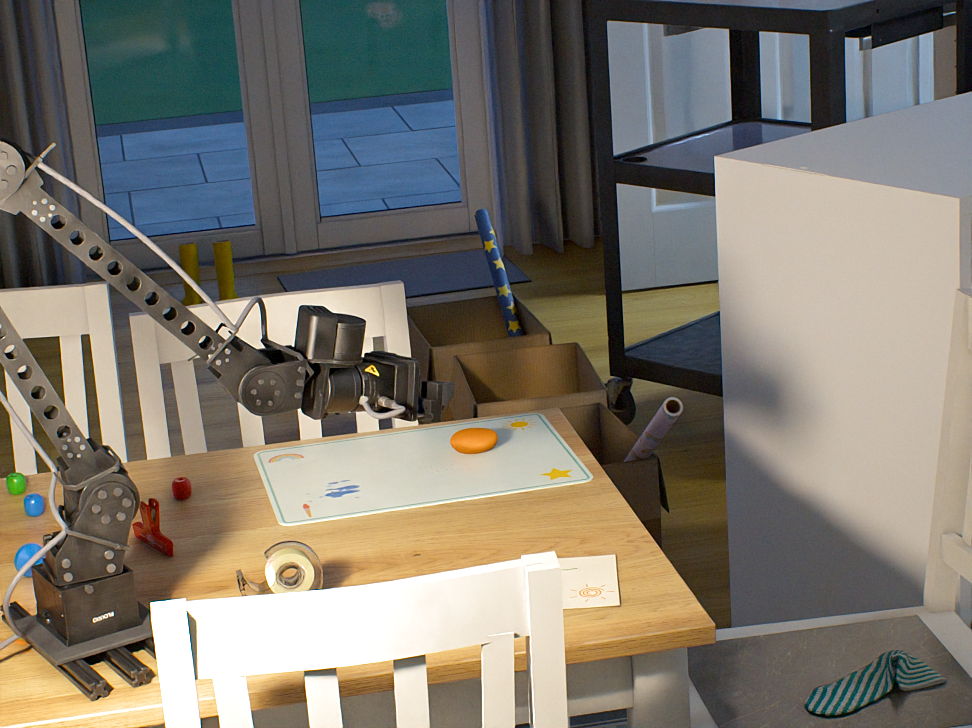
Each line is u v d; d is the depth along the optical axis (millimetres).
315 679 2143
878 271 3299
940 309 3218
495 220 7241
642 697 2434
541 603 2152
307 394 2473
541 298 6459
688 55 6268
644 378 5150
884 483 3398
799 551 3593
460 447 2959
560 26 6832
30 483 2984
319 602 2107
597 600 2466
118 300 6784
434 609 2132
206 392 5808
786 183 3410
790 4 4662
